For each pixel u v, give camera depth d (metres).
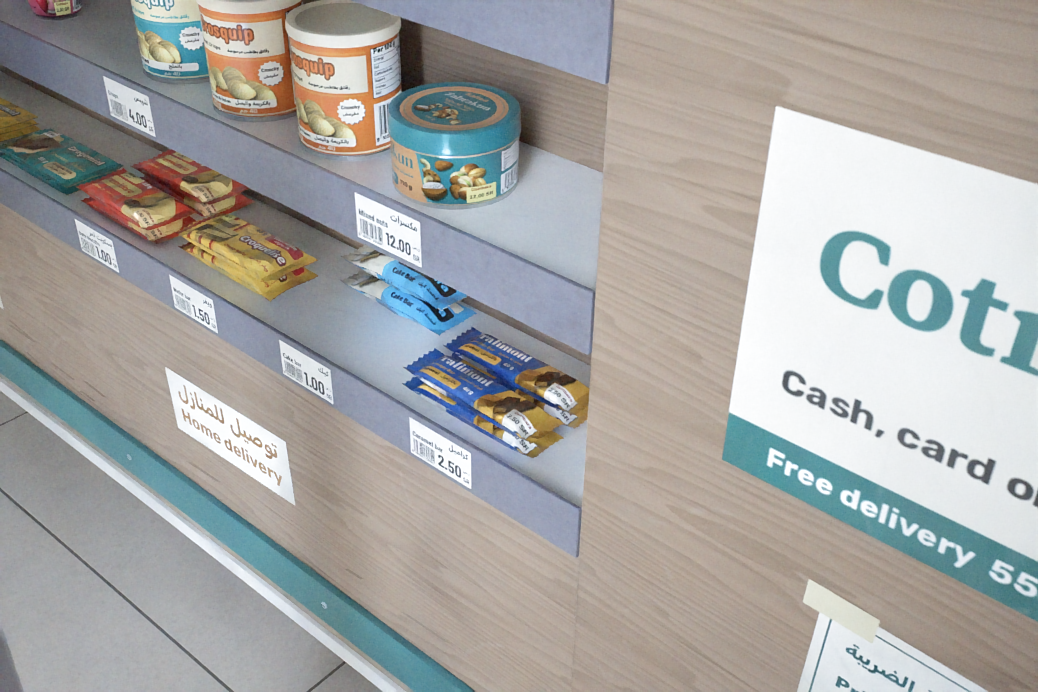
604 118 0.738
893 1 0.437
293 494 0.967
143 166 1.057
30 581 1.217
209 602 1.194
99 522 1.291
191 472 1.094
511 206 0.717
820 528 0.577
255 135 0.799
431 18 0.604
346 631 0.997
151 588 1.210
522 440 0.758
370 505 0.887
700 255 0.553
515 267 0.644
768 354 0.550
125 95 0.855
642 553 0.681
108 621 1.172
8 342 1.279
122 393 1.124
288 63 0.805
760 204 0.517
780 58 0.479
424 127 0.690
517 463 0.755
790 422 0.559
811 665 0.623
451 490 0.800
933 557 0.536
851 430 0.536
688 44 0.506
